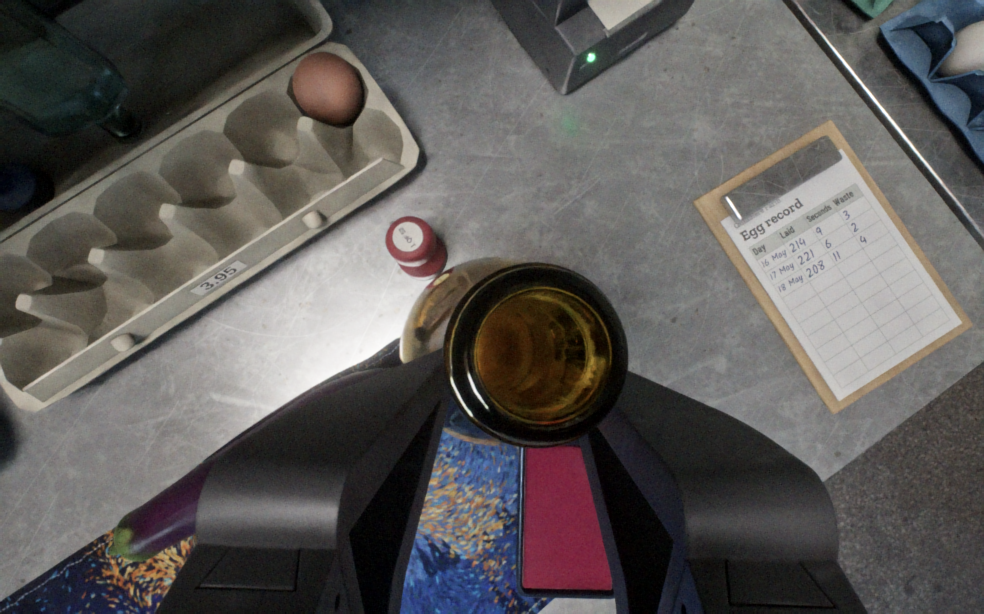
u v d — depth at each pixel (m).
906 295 0.364
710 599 0.062
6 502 0.350
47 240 0.340
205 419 0.357
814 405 0.361
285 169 0.349
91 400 0.357
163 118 0.375
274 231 0.314
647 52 0.385
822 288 0.364
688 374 0.362
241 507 0.069
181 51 0.380
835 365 0.359
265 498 0.069
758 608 0.061
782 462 0.072
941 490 1.233
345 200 0.330
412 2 0.387
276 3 0.384
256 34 0.382
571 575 0.335
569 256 0.370
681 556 0.068
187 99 0.377
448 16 0.387
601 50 0.336
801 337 0.360
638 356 0.363
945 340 0.362
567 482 0.340
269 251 0.328
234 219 0.355
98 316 0.344
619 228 0.372
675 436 0.082
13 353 0.332
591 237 0.371
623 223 0.372
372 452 0.080
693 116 0.381
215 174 0.371
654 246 0.371
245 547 0.069
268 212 0.354
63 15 0.346
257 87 0.343
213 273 0.314
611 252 0.370
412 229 0.295
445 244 0.370
